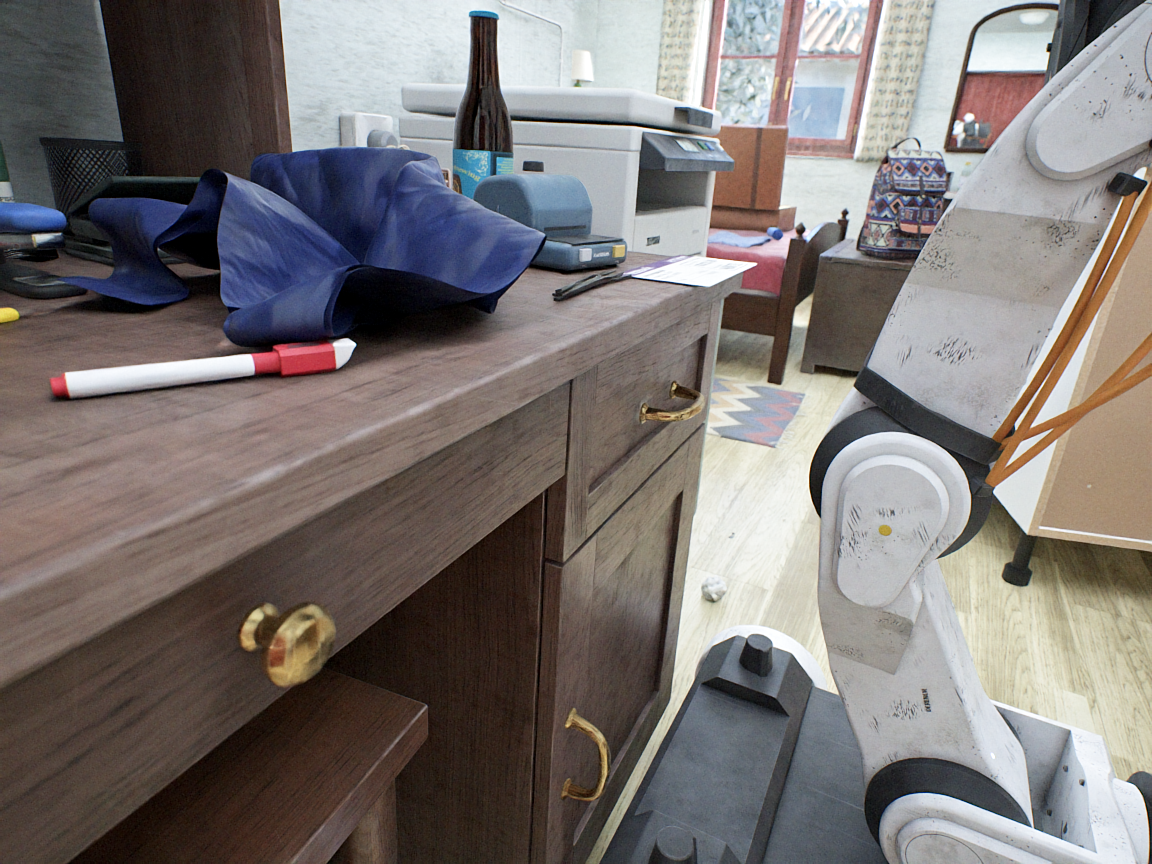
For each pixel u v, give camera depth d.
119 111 0.782
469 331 0.487
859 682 0.699
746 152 3.599
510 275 0.474
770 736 0.911
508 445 0.473
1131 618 1.553
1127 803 0.663
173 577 0.240
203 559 0.249
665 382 0.786
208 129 0.734
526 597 0.629
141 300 0.478
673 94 4.978
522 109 1.032
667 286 0.703
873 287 2.989
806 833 0.809
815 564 1.680
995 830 0.638
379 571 0.374
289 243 0.526
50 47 0.731
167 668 0.269
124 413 0.313
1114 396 0.509
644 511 0.787
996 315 0.556
